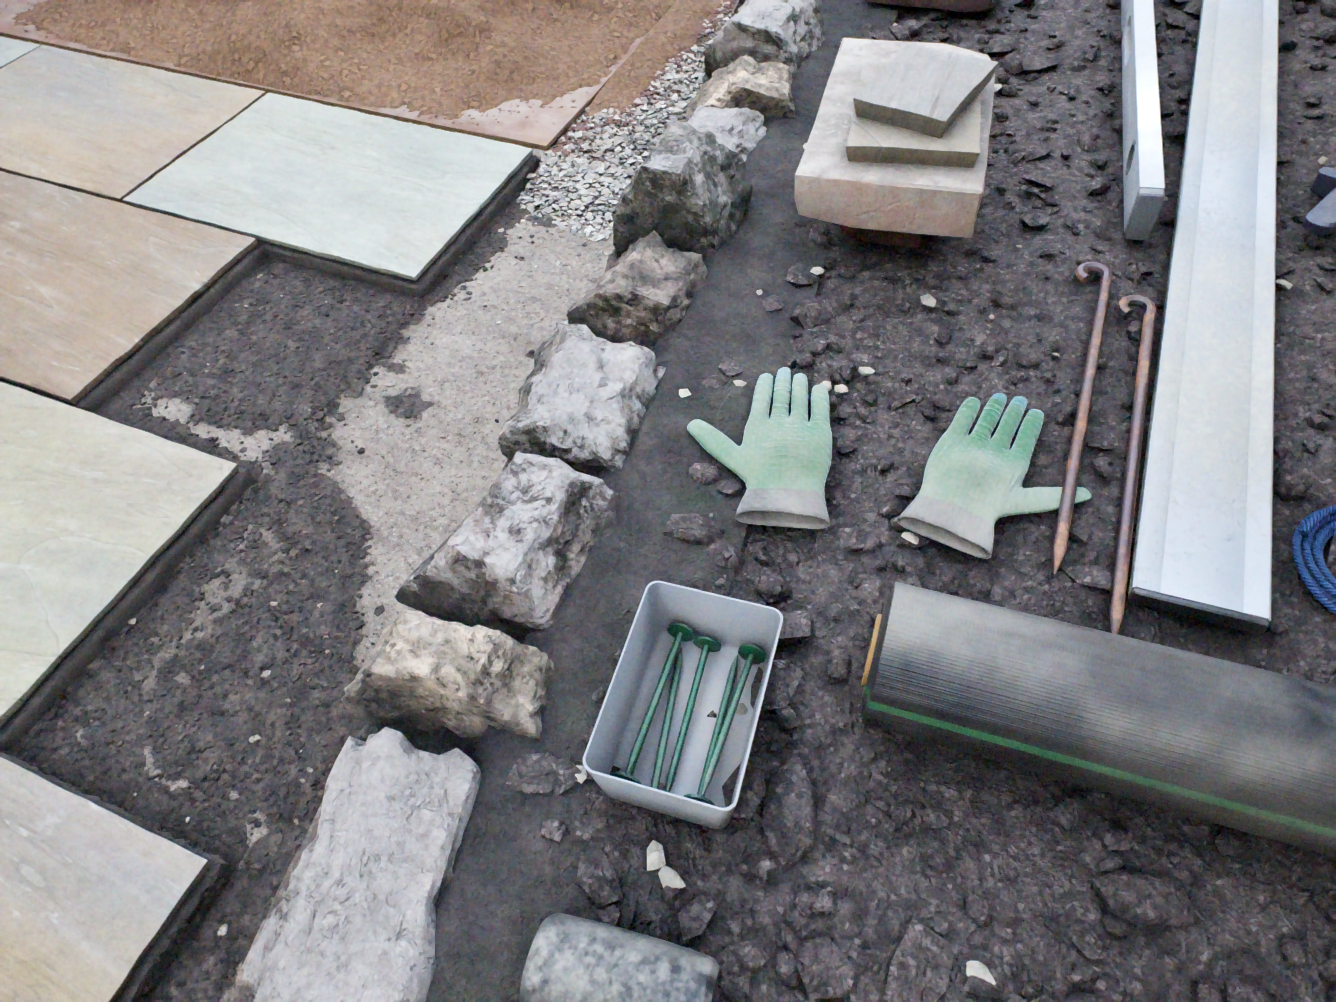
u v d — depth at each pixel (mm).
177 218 2173
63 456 1679
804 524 784
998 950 571
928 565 768
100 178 2293
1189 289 921
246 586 1563
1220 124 1104
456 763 642
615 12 2813
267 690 1436
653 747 660
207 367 1914
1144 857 609
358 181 2264
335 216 2167
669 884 596
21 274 2041
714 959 532
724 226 1041
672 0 2937
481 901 592
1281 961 565
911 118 918
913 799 642
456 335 1980
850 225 956
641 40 2768
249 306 2039
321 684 1440
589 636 720
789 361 919
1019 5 1443
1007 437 821
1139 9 1235
